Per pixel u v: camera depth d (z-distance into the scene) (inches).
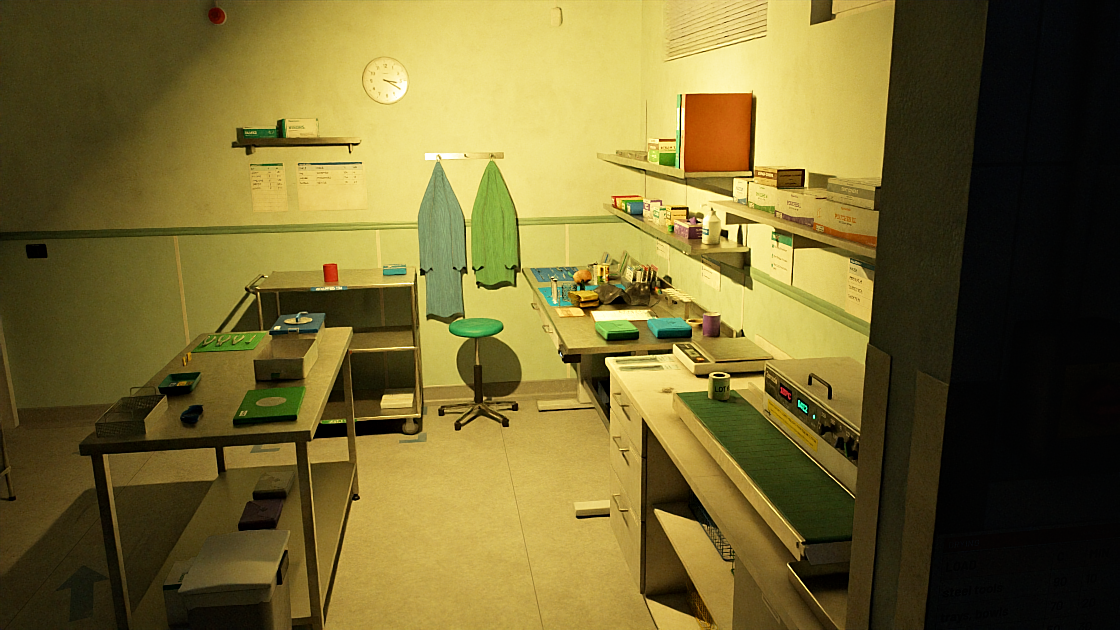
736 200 127.39
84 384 207.87
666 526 112.29
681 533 110.35
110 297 204.03
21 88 190.77
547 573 137.35
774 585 69.57
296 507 144.34
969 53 28.48
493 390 223.69
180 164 199.42
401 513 158.90
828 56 110.27
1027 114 28.50
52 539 150.47
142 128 196.40
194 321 208.26
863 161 102.43
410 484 171.51
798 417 90.52
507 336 220.92
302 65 198.34
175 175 199.82
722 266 155.81
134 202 199.87
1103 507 32.70
